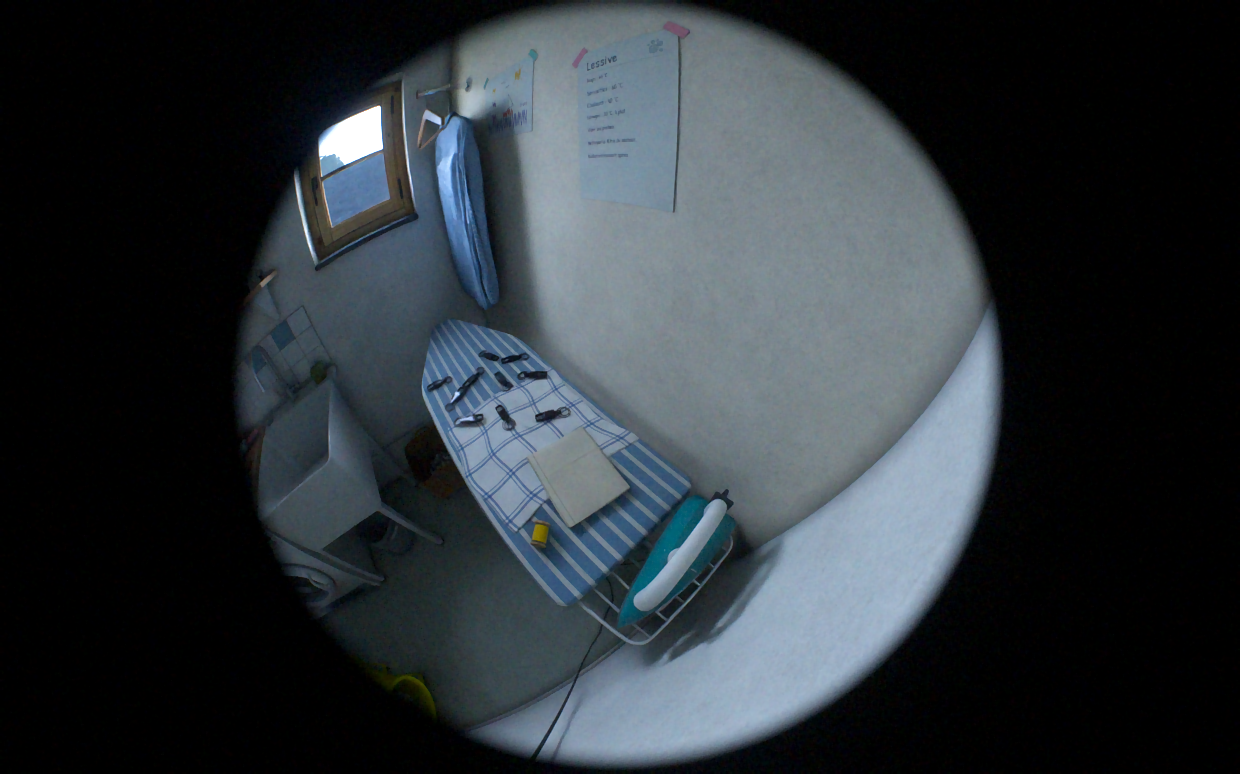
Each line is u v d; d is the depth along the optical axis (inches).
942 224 3.87
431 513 49.49
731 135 8.66
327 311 28.12
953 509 2.96
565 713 13.11
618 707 10.02
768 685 4.49
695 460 23.57
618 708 9.85
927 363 6.79
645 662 16.99
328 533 22.11
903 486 6.56
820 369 11.62
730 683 6.23
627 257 17.90
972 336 4.37
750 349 14.48
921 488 5.22
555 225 21.76
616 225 17.01
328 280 25.99
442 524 48.17
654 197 13.71
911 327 6.99
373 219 29.50
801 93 5.08
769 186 9.07
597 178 15.68
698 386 19.07
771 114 6.73
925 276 5.58
